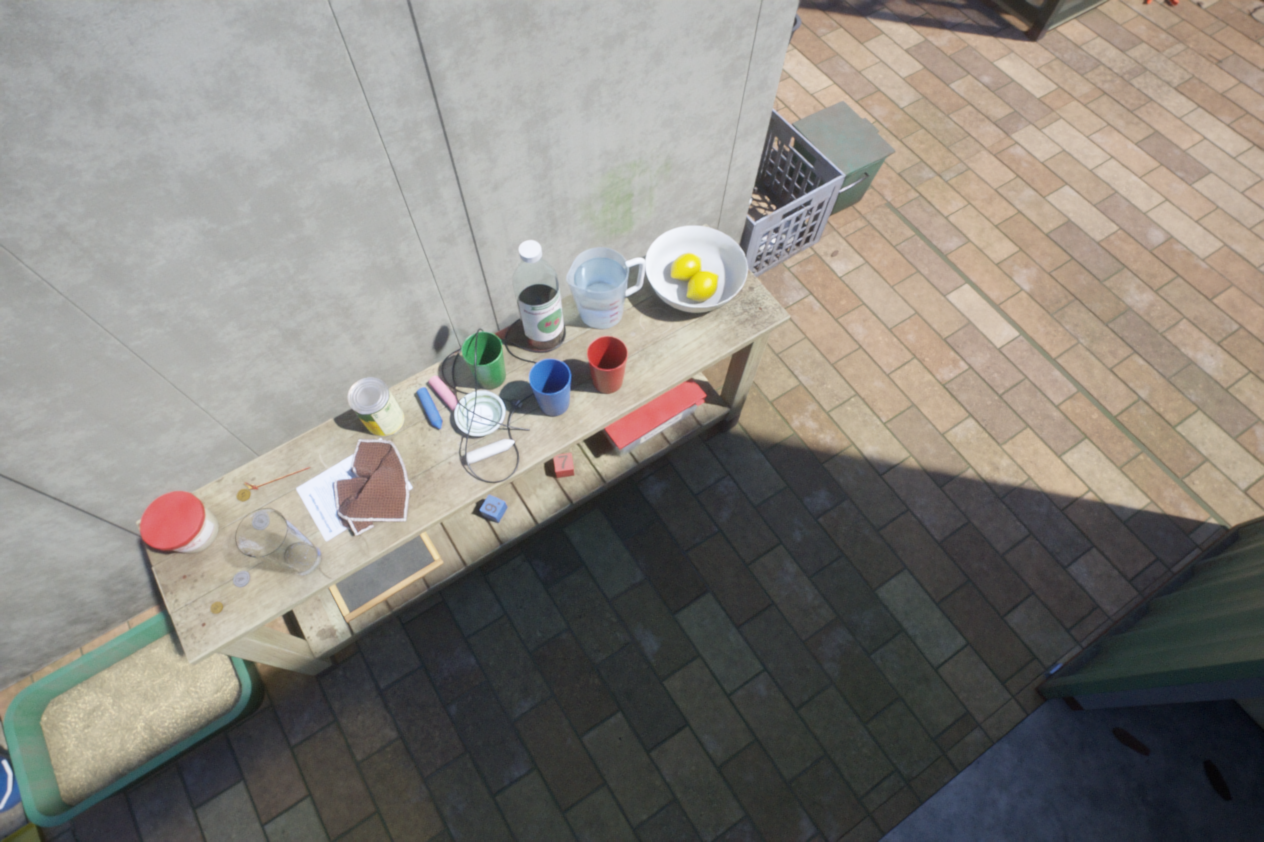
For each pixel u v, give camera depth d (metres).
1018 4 2.656
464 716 1.660
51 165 0.839
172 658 1.609
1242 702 1.576
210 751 1.624
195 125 0.895
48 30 0.737
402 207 1.196
